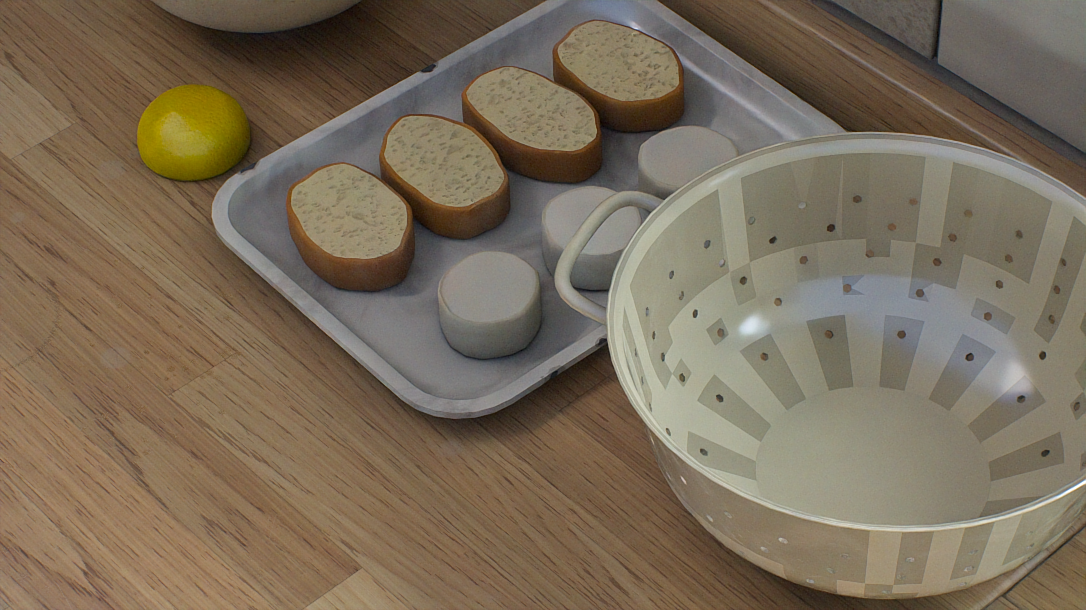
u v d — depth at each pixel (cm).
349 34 142.7
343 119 135.3
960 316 121.4
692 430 117.7
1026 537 106.4
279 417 122.8
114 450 121.6
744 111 136.6
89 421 122.9
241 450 121.3
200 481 120.1
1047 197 116.6
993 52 127.4
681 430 117.2
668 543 116.6
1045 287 118.4
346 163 131.6
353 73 140.3
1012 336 120.1
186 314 127.8
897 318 122.2
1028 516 104.6
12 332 127.3
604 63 136.6
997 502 115.8
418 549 116.8
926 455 118.2
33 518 118.8
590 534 117.1
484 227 130.4
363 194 129.9
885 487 117.0
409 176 130.9
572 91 135.0
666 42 140.3
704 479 106.4
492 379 123.7
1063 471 115.1
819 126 133.8
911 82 130.7
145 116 135.0
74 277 129.9
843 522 102.9
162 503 119.2
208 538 117.6
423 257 129.7
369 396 123.5
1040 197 116.8
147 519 118.5
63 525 118.4
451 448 121.0
